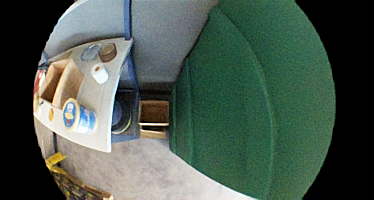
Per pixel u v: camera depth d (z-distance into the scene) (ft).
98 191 1.769
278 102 0.375
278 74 0.364
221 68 0.936
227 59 0.836
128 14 0.860
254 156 0.421
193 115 1.585
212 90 1.098
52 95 0.498
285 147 0.280
